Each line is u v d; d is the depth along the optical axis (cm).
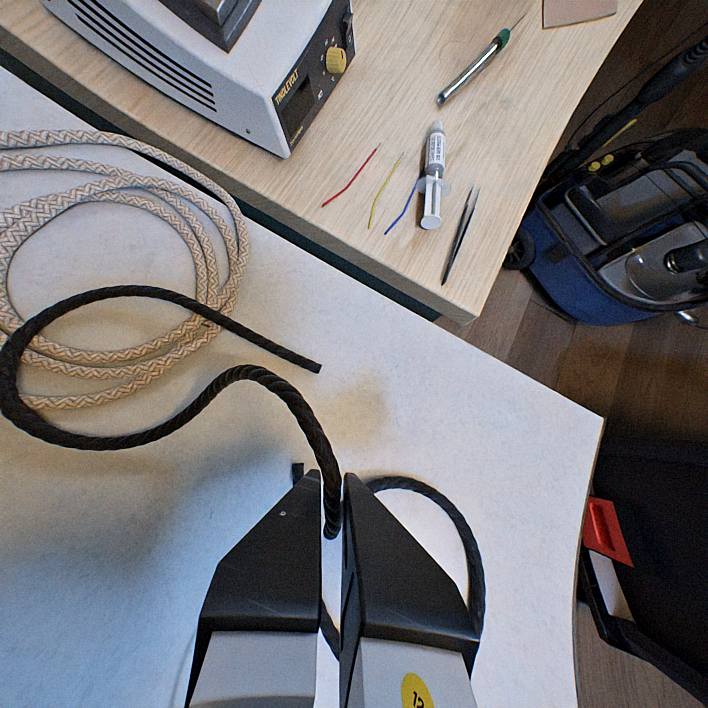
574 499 23.9
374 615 8.6
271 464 21.5
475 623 20.4
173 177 25.9
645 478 90.2
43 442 20.2
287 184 34.4
